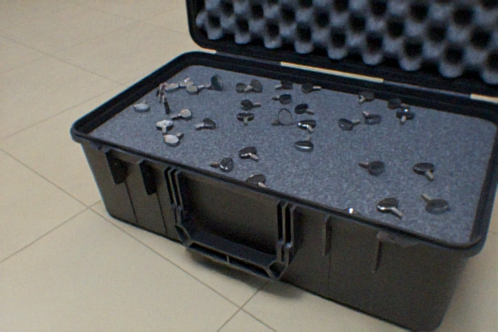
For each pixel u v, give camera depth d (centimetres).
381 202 49.2
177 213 56.7
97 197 74.2
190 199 57.1
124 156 57.6
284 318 54.5
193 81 76.2
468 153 56.5
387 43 66.1
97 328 54.7
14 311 57.2
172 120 66.4
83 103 100.2
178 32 131.9
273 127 63.5
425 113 64.5
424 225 47.1
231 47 78.9
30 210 72.5
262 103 69.1
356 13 65.7
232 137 62.0
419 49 65.7
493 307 54.2
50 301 58.2
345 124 62.1
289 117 63.1
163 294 58.2
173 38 128.4
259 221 53.4
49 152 85.4
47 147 86.8
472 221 47.2
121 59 118.4
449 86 64.8
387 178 53.4
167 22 139.1
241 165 56.8
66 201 73.8
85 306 57.3
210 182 52.5
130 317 55.7
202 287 58.7
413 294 48.2
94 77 110.5
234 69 78.1
